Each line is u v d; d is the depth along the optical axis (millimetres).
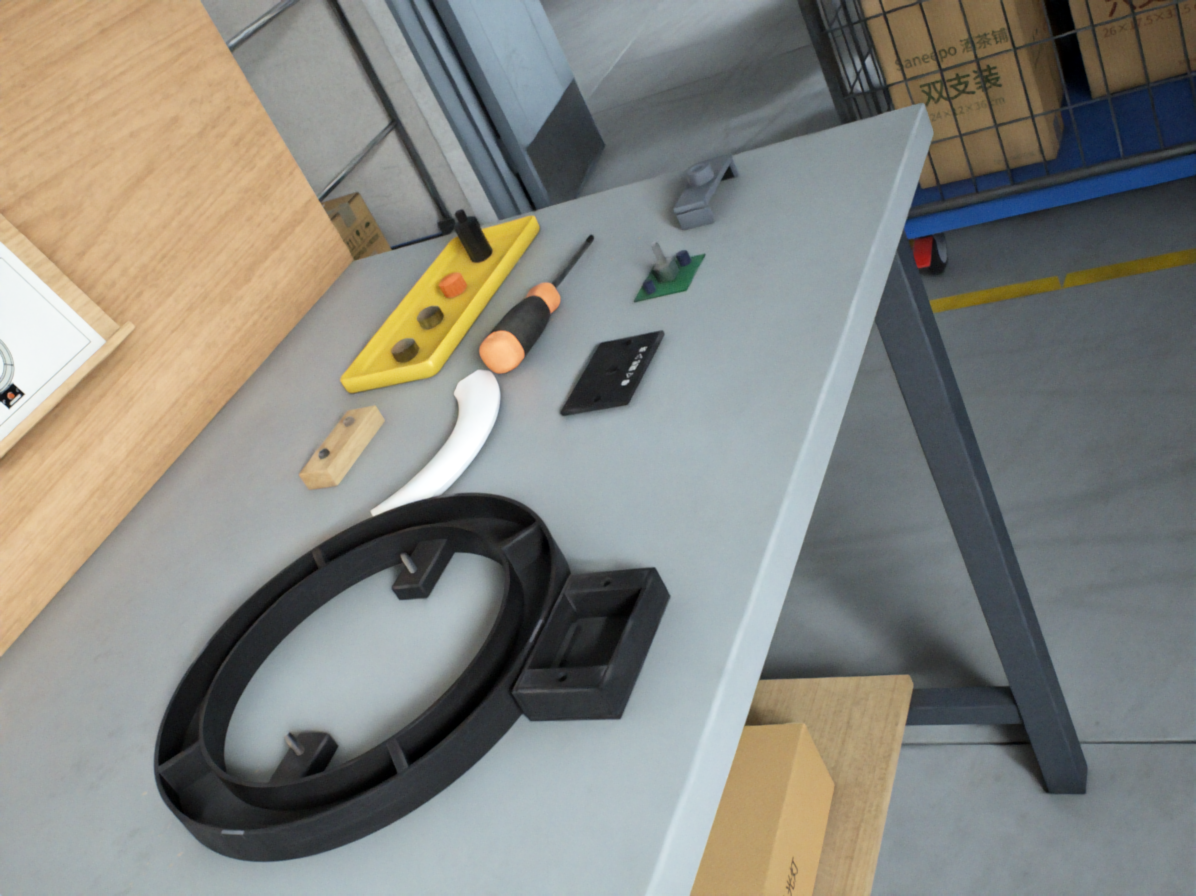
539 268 1118
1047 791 1426
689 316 917
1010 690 1377
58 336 941
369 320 1202
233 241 1224
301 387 1140
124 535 1049
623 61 4590
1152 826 1337
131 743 786
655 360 886
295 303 1285
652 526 727
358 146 3371
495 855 574
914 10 2170
